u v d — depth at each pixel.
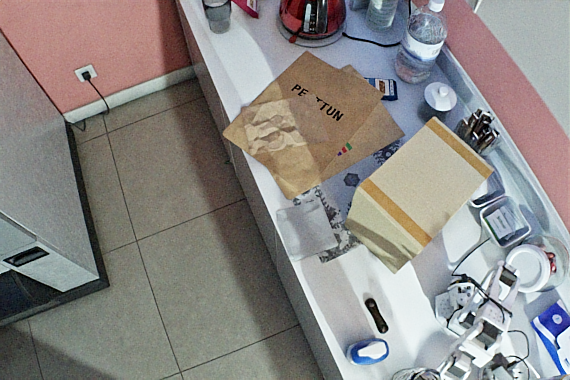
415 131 1.115
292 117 1.117
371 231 0.902
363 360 0.807
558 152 0.895
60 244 1.384
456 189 0.820
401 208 0.802
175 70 2.149
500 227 0.953
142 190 1.985
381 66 1.196
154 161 2.045
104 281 1.714
